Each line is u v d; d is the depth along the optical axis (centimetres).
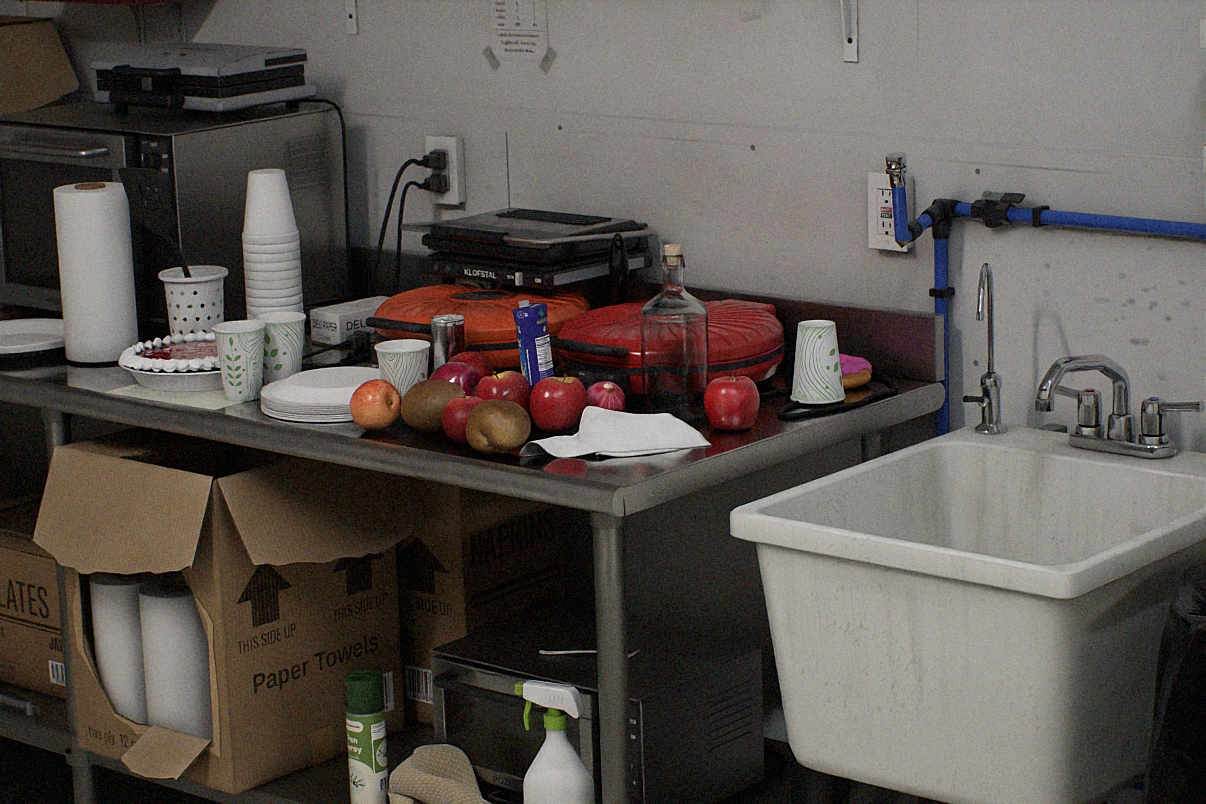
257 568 440.8
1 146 487.1
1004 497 413.1
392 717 467.5
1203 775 342.1
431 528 463.1
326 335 472.3
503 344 440.1
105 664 459.7
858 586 373.3
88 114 497.6
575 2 470.6
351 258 507.2
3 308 514.7
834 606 376.9
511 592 470.5
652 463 389.1
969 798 371.4
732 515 382.9
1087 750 365.6
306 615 449.8
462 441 402.1
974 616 362.4
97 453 449.0
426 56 494.7
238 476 435.3
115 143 475.5
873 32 433.8
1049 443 413.0
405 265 498.8
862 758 381.3
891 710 375.6
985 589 360.0
